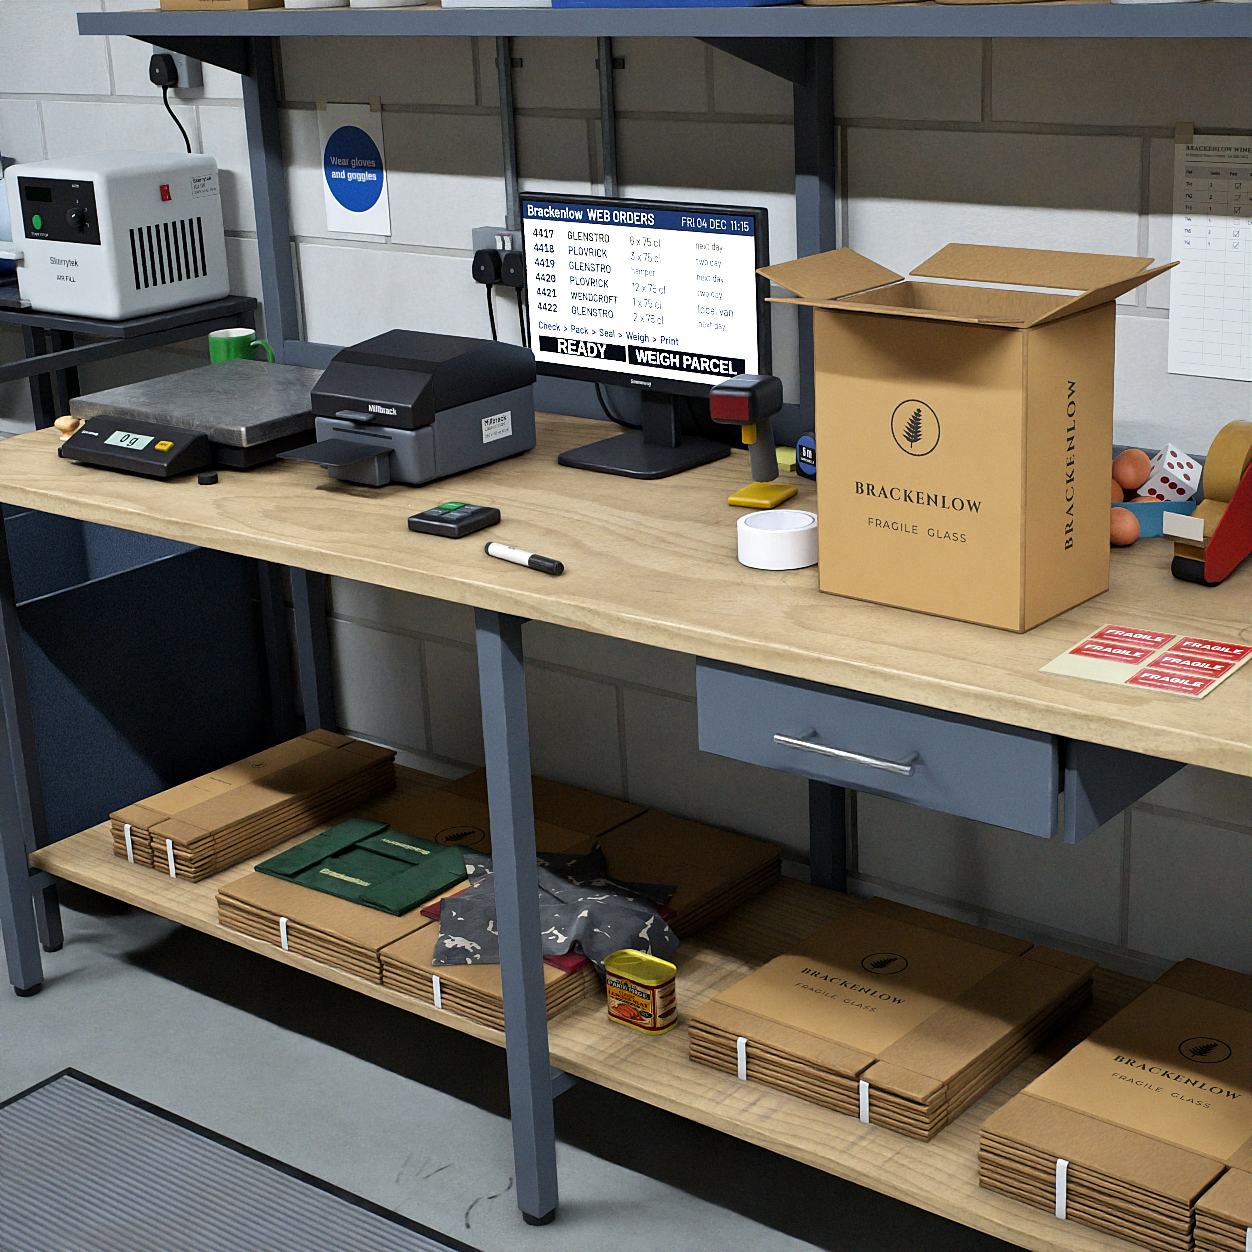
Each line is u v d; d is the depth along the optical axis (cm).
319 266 372.9
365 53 352.2
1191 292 272.9
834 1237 284.0
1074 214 280.4
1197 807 293.0
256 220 372.2
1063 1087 258.7
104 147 400.8
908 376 231.9
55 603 365.4
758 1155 303.2
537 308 316.6
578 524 279.8
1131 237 276.3
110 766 380.3
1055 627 232.9
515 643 265.0
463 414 303.7
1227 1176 239.7
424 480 300.1
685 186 318.8
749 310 290.8
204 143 382.9
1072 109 276.6
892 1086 264.0
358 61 353.7
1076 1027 288.1
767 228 287.0
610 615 245.8
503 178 340.8
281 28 311.4
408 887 323.0
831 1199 292.2
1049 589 233.7
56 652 367.3
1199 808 292.8
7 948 356.8
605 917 306.4
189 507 297.0
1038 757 215.8
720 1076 280.5
